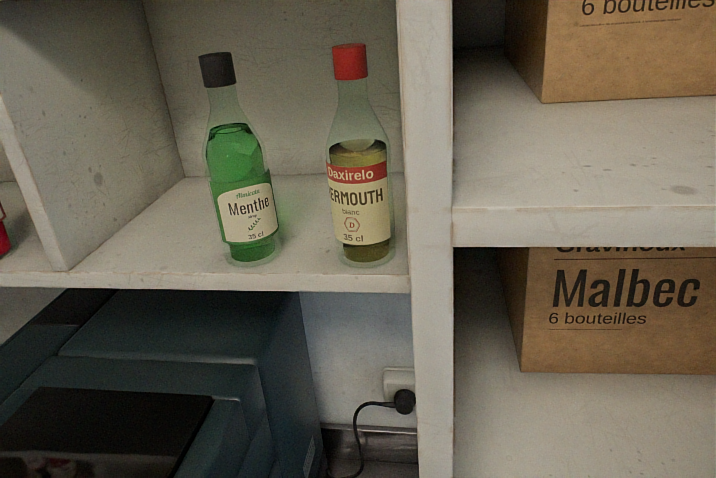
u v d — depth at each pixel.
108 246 0.654
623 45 0.392
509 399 0.523
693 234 0.245
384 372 0.990
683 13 0.378
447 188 0.252
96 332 0.774
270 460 0.729
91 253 0.640
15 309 1.078
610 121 0.363
